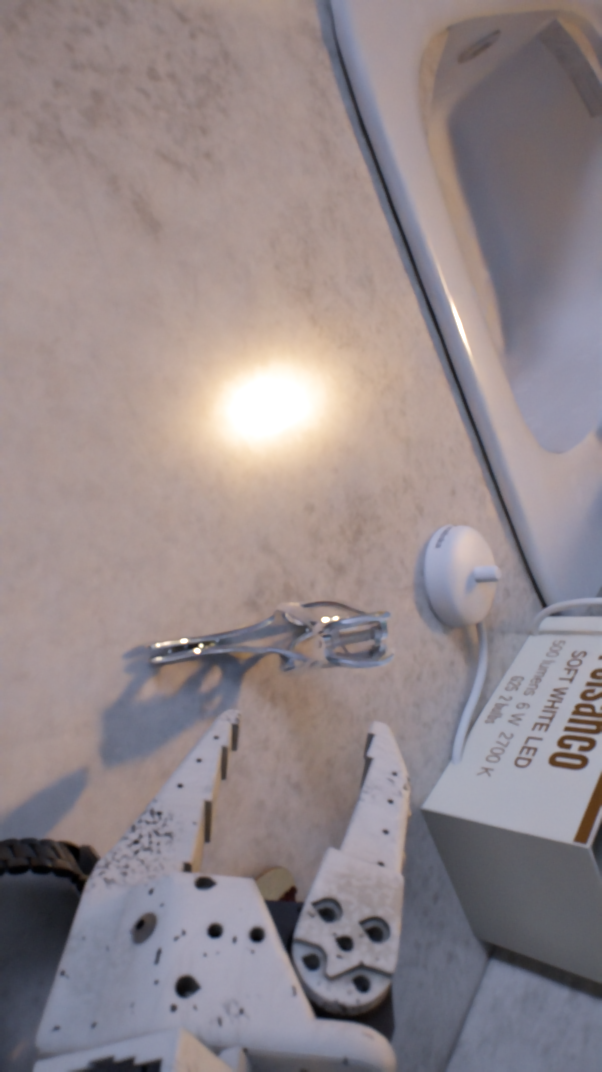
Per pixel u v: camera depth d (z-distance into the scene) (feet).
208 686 0.810
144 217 0.807
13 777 0.638
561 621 1.411
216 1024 0.385
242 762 0.837
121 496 0.749
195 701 0.795
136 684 0.741
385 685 1.054
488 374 1.309
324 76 1.088
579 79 2.101
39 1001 0.636
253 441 0.901
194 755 0.618
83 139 0.757
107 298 0.760
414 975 1.039
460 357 1.262
